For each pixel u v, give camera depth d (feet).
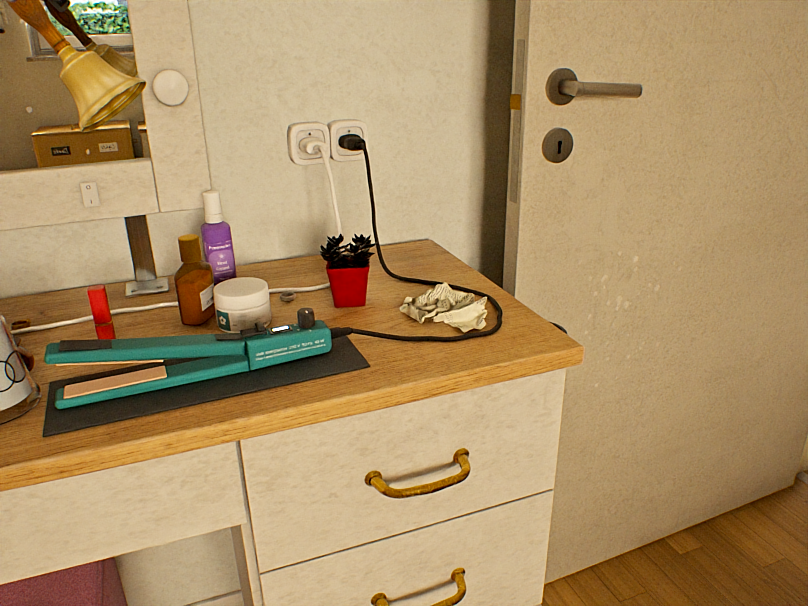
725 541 4.851
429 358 2.420
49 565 2.055
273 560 2.380
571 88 2.962
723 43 3.384
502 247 4.029
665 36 3.222
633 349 3.963
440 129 3.591
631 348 3.953
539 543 2.897
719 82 3.470
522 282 3.430
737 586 4.454
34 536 1.999
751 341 4.415
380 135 3.479
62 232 3.079
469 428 2.488
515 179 3.240
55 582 2.717
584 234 3.479
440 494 2.562
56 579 2.732
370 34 3.262
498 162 3.799
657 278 3.822
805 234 4.233
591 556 4.583
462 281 3.129
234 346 2.263
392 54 3.340
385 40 3.301
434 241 3.711
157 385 2.200
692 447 4.588
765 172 3.866
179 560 4.017
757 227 4.015
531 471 2.703
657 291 3.862
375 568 2.584
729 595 4.385
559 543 4.379
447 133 3.615
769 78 3.604
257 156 3.284
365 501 2.435
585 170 3.327
